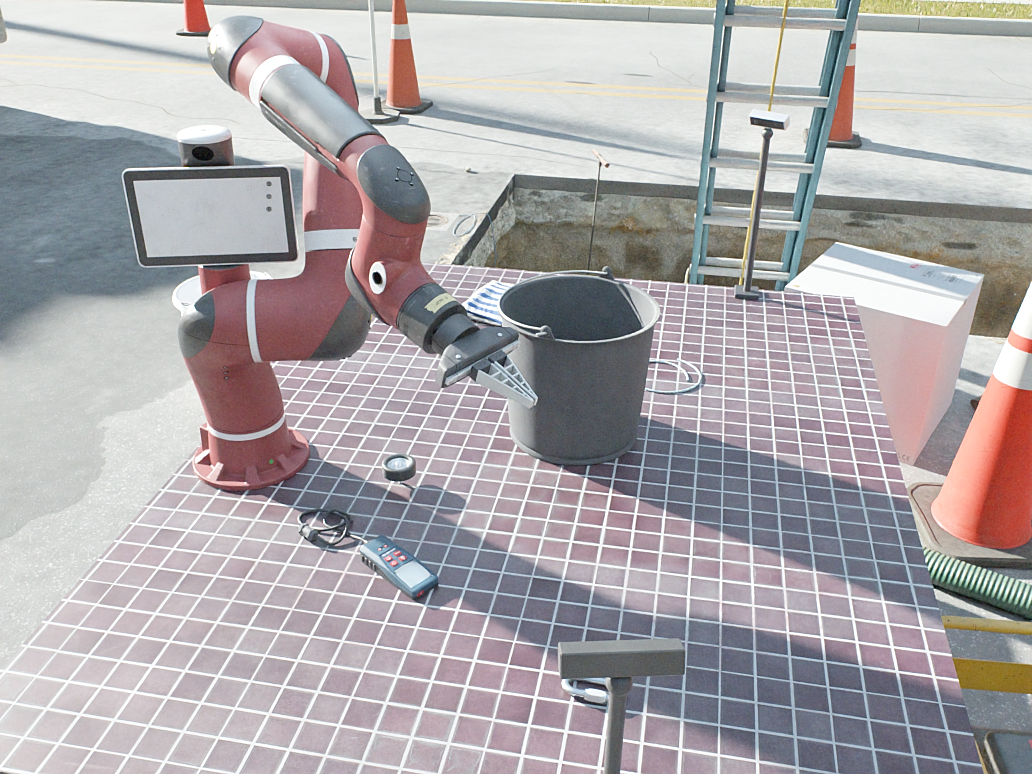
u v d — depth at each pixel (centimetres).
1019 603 257.0
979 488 277.7
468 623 142.9
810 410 197.5
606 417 174.3
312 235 155.0
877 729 126.3
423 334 126.1
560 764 121.1
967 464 279.8
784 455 182.9
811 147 350.5
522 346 170.4
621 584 150.6
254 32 139.1
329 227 153.9
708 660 136.7
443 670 134.7
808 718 127.8
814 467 179.4
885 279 331.0
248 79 136.2
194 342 155.4
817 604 147.0
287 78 132.7
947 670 135.4
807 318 235.9
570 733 125.3
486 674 134.1
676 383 207.0
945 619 170.3
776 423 193.0
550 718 127.5
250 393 167.6
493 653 137.6
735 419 194.2
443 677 133.6
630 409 177.2
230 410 167.6
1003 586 259.3
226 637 140.0
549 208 605.9
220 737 124.4
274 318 152.7
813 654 137.9
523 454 182.5
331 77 151.5
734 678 133.8
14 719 126.6
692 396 202.2
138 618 143.2
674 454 182.9
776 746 123.8
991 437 272.0
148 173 150.7
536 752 122.7
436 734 125.0
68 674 133.5
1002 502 276.0
